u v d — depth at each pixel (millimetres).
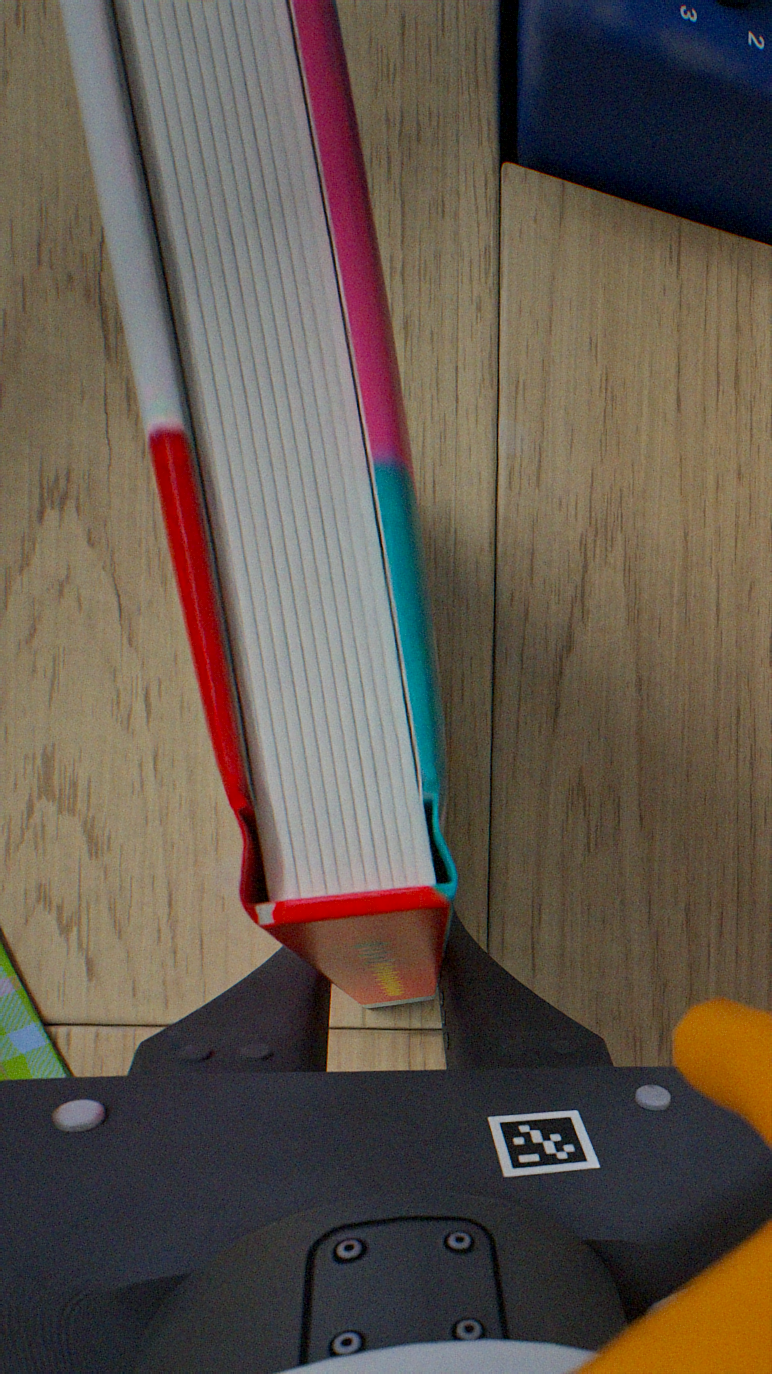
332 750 115
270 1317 98
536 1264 113
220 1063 150
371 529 116
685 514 338
